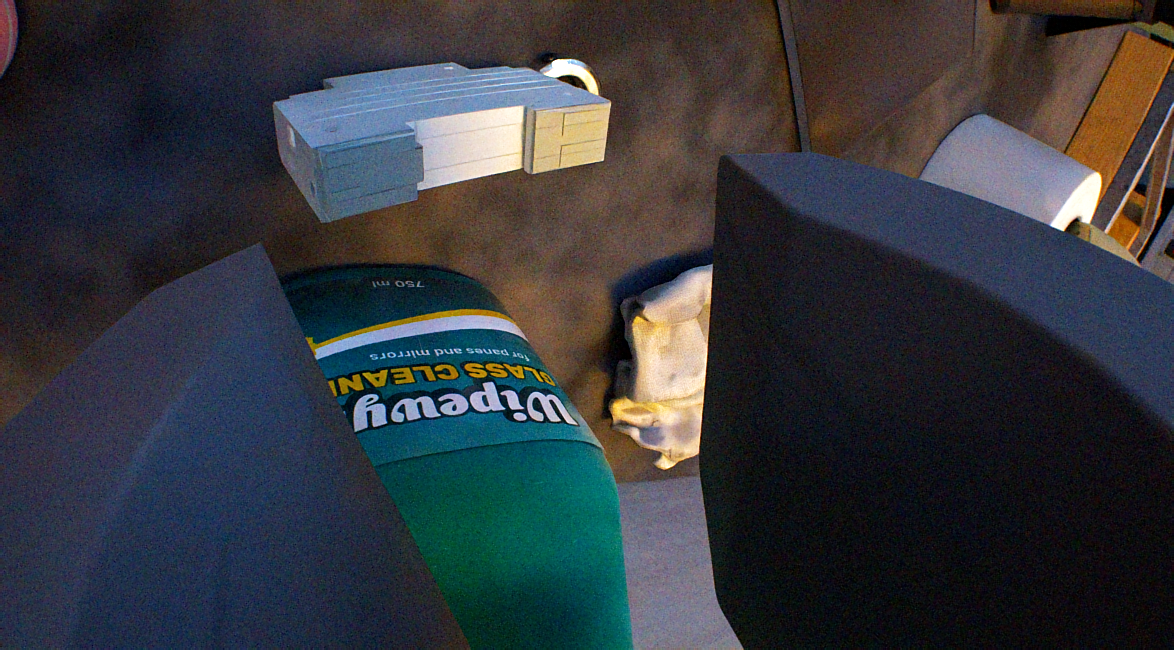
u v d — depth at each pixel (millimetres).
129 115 134
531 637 115
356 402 148
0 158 116
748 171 54
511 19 180
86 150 132
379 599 52
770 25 233
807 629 59
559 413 175
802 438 50
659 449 322
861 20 243
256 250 54
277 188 174
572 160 154
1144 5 239
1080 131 510
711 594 356
